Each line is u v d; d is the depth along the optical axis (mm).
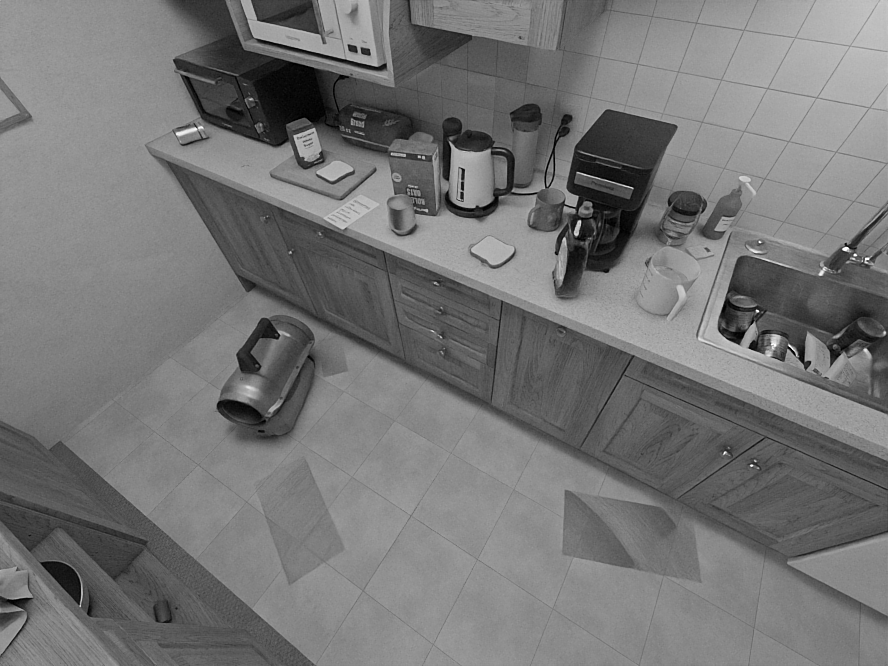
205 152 1641
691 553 1564
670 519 1638
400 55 1083
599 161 954
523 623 1442
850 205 1113
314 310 2089
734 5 963
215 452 1838
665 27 1054
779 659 1371
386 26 1012
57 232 1566
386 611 1470
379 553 1582
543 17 899
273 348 1764
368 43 1074
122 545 1400
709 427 1169
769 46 980
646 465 1484
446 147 1394
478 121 1513
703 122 1155
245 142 1684
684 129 1190
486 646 1405
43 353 1689
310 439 1868
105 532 1345
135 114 1622
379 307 1715
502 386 1627
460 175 1269
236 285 2363
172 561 1578
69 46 1388
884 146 997
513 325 1312
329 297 1889
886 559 1153
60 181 1512
